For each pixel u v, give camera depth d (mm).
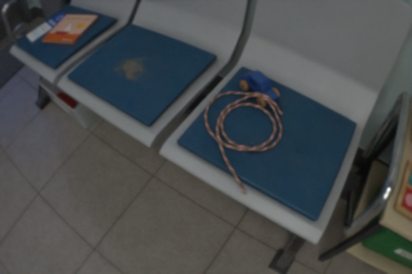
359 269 938
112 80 854
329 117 777
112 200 1107
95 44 1002
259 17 841
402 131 526
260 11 825
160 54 917
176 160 732
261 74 778
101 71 879
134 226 1050
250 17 969
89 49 988
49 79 910
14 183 1127
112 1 1103
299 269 957
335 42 751
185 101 832
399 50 641
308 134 745
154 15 1028
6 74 1551
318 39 777
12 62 1619
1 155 1210
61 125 1312
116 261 970
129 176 1167
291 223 637
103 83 848
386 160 1057
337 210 1082
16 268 906
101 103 825
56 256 960
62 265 942
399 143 510
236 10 868
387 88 830
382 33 645
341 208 1086
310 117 776
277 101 785
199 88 864
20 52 1006
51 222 1038
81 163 1197
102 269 949
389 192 460
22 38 1037
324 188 659
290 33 818
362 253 813
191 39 982
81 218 1057
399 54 712
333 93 821
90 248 991
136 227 1048
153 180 1159
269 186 664
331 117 778
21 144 1249
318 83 835
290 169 688
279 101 806
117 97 814
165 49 931
